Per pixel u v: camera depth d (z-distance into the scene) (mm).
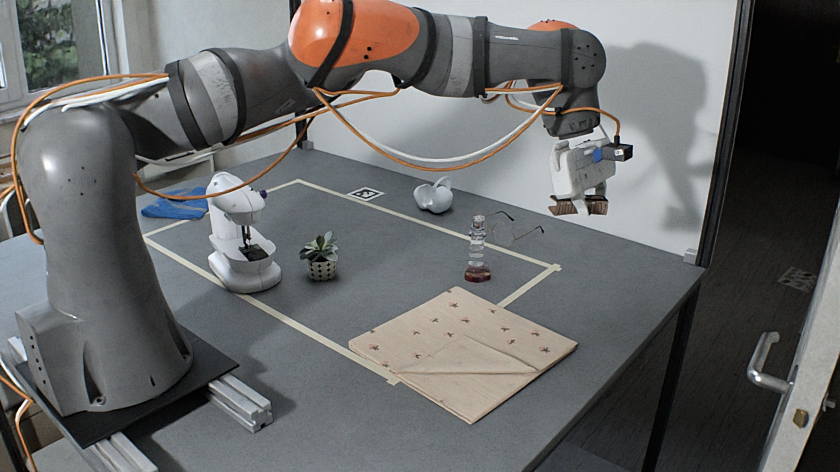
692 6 1321
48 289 908
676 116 1431
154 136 928
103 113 846
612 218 1627
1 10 2730
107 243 856
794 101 5148
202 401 1034
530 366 1117
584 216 1120
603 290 1379
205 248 1557
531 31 1018
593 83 1044
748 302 3100
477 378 1092
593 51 1027
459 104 1826
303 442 954
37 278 1407
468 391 1060
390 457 928
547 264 1489
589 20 1491
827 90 4937
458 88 1041
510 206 1811
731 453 2142
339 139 2199
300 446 946
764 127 5393
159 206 1738
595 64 1032
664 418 1659
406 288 1385
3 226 2509
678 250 1534
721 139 1350
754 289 3221
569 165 1063
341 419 1003
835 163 5086
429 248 1563
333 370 1120
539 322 1263
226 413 1009
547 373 1113
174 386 994
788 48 5034
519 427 987
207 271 1449
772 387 822
